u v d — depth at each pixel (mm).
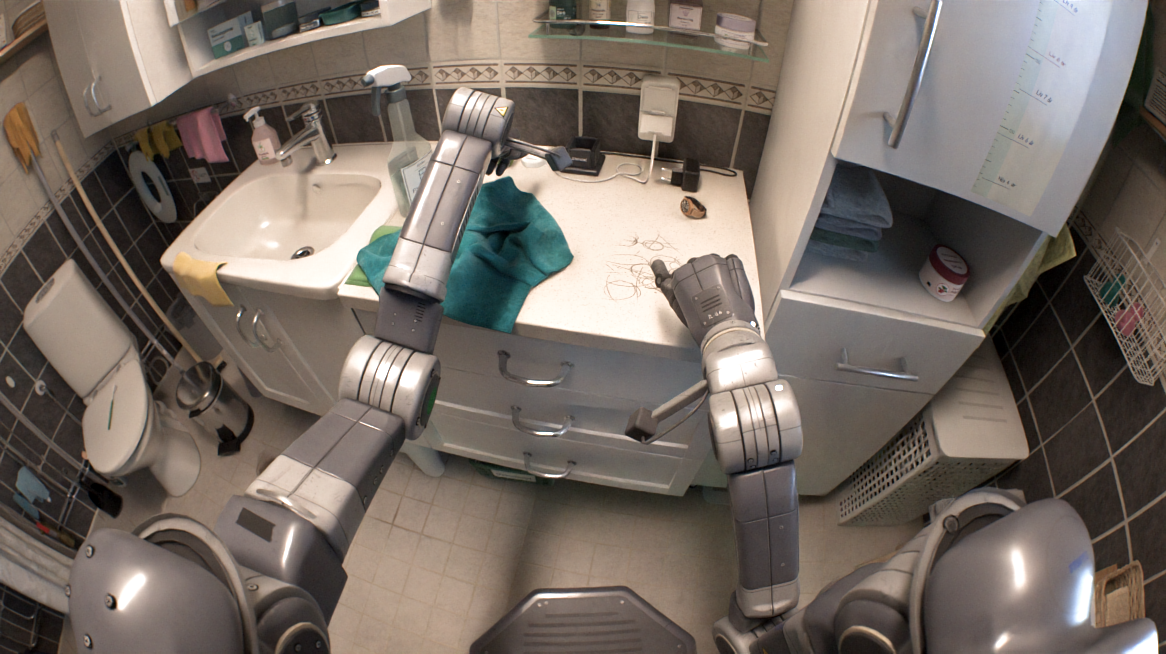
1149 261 351
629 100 772
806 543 1139
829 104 438
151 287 1357
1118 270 457
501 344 647
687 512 1231
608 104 786
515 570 1119
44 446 742
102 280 990
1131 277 414
